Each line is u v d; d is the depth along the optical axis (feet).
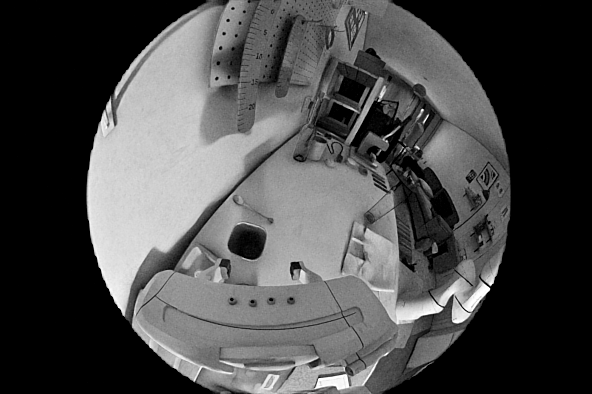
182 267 0.558
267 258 0.890
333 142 2.474
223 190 1.077
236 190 1.181
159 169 0.375
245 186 1.241
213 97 0.483
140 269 0.252
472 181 2.668
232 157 0.990
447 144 5.356
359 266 1.005
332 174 1.769
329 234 1.168
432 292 0.677
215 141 0.709
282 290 0.275
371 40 2.677
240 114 0.598
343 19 0.616
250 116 0.690
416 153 8.111
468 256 1.805
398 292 1.193
